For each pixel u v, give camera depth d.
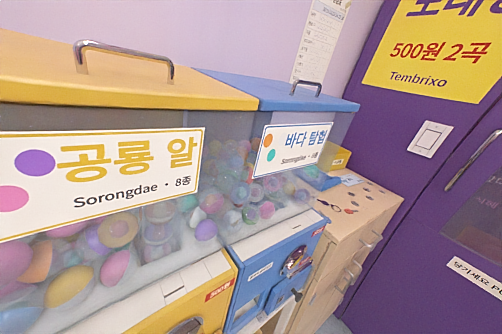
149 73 0.285
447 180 0.808
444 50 0.780
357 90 0.996
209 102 0.247
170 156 0.253
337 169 0.997
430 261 0.879
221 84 0.336
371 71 0.945
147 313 0.307
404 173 0.894
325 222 0.566
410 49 0.843
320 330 1.164
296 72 0.798
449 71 0.774
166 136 0.238
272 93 0.364
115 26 0.440
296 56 0.761
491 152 0.732
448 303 0.864
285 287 0.551
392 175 0.926
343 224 0.650
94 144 0.201
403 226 0.925
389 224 0.960
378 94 0.933
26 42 0.270
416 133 0.851
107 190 0.228
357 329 1.154
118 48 0.210
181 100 0.226
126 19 0.445
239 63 0.639
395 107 0.892
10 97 0.158
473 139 0.754
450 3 0.768
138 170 0.237
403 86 0.866
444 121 0.793
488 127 0.731
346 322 1.197
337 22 0.808
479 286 0.799
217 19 0.546
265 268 0.460
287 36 0.700
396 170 0.913
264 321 0.562
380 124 0.938
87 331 0.285
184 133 0.250
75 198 0.214
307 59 0.801
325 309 0.982
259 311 0.561
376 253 1.018
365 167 1.005
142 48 0.480
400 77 0.871
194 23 0.519
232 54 0.612
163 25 0.485
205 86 0.291
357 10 0.844
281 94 0.375
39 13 0.386
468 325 0.839
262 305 0.557
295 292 0.585
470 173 0.767
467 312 0.833
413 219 0.897
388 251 0.982
